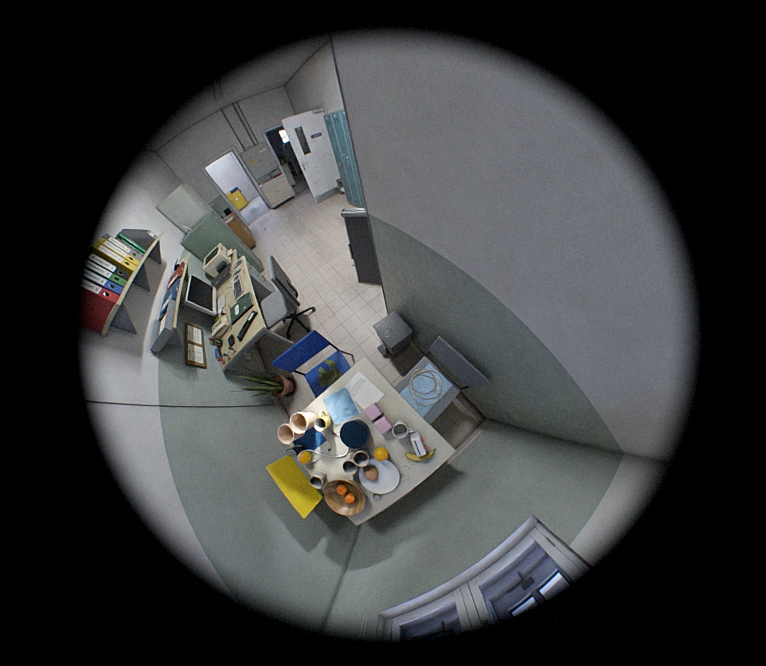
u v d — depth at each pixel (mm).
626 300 138
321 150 2174
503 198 239
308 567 390
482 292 502
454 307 707
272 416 1312
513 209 241
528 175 167
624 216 84
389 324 1366
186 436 473
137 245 412
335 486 671
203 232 1269
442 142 224
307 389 1630
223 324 1096
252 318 1125
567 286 243
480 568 254
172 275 821
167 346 629
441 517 641
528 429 769
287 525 565
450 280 601
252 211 3946
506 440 878
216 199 2285
